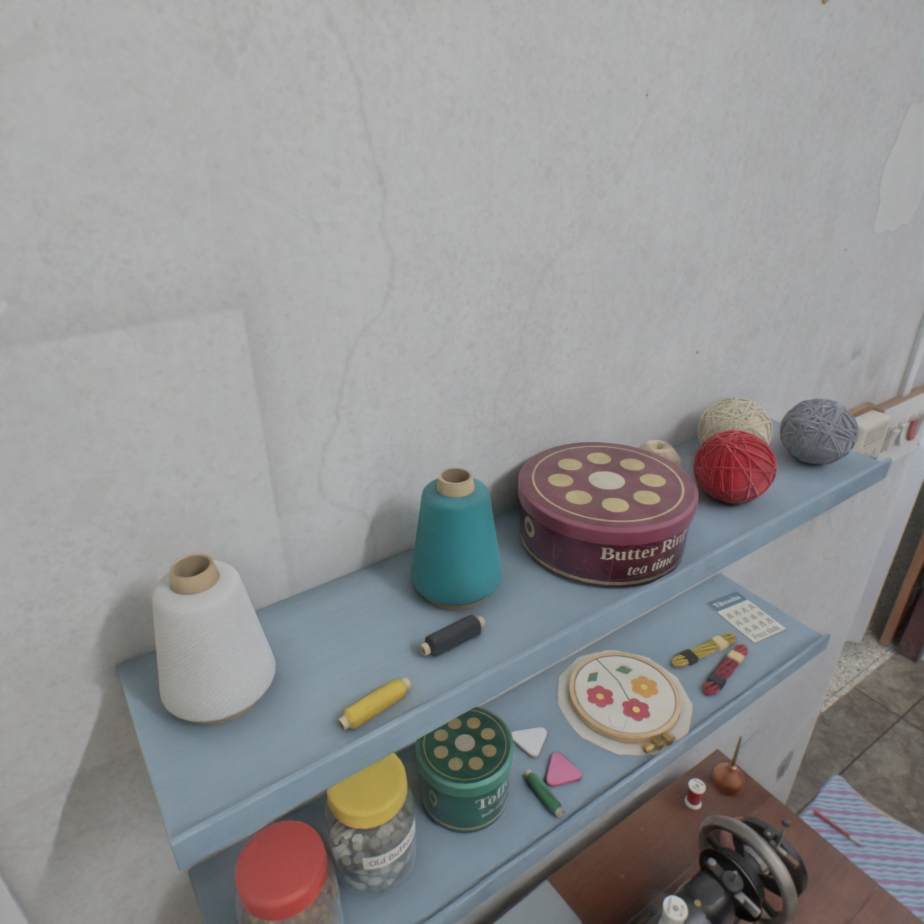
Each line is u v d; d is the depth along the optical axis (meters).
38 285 0.385
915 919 0.975
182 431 0.467
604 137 0.573
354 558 0.603
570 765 0.730
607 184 0.596
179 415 0.461
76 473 0.438
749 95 0.652
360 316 0.509
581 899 1.002
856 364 1.016
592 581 0.580
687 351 0.761
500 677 0.495
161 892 0.633
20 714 0.483
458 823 0.661
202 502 0.497
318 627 0.542
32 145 0.358
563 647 0.528
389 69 0.448
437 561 0.535
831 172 0.780
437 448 0.607
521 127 0.523
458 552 0.528
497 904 1.061
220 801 0.409
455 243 0.531
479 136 0.506
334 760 0.427
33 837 0.530
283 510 0.540
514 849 0.654
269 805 0.409
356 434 0.551
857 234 0.868
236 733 0.452
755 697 0.829
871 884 1.019
